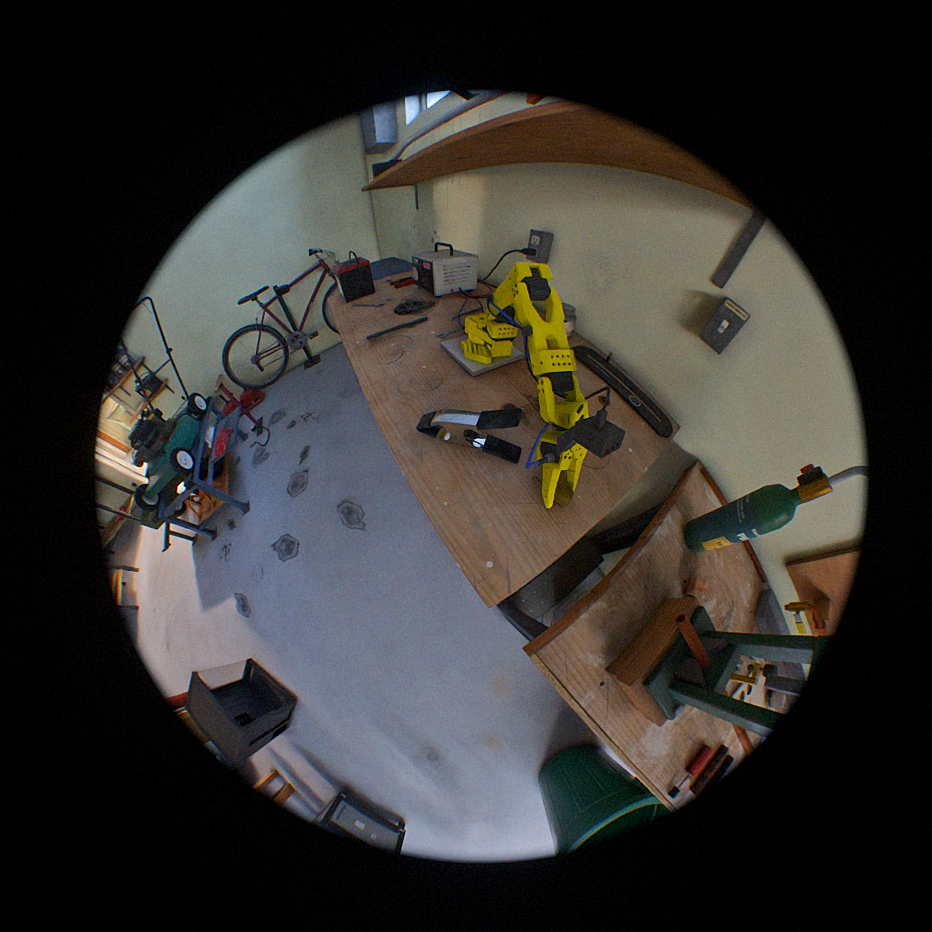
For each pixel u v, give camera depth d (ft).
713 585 0.948
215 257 1.592
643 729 0.572
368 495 4.098
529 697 2.660
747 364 0.724
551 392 0.851
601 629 0.884
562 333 0.807
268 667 2.266
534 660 0.823
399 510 4.021
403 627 3.138
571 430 0.772
